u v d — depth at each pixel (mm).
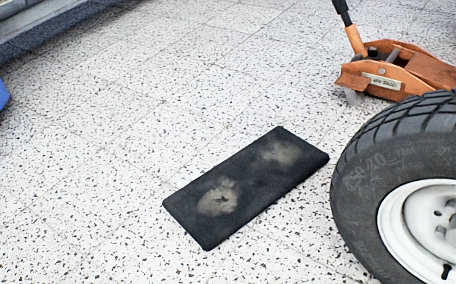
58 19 2289
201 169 1158
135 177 1166
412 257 711
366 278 835
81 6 2409
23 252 997
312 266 875
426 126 520
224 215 980
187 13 2083
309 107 1324
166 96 1482
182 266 916
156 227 1014
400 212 685
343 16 1274
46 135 1387
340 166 663
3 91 1504
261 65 1572
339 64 1510
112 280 907
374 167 608
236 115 1338
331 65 1511
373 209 672
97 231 1025
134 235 1002
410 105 566
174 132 1308
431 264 699
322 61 1541
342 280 839
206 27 1914
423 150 534
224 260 915
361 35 1671
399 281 736
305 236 938
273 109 1339
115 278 910
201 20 1987
